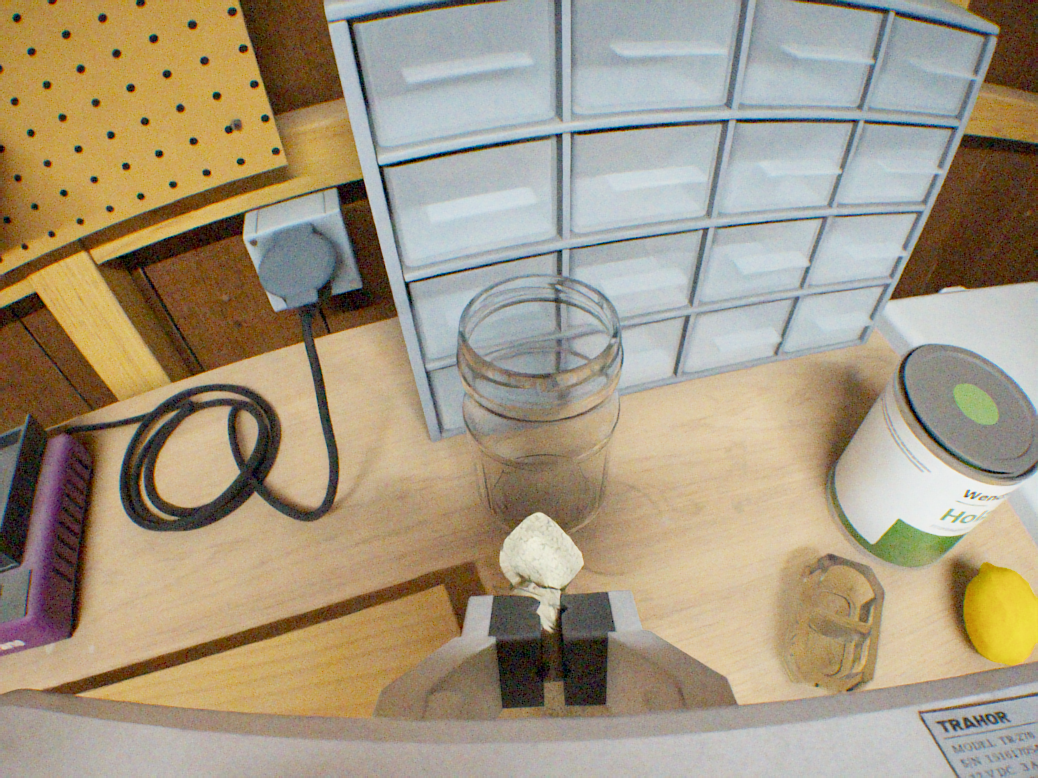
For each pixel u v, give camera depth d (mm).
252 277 495
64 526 380
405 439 440
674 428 432
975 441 270
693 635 349
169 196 340
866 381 451
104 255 379
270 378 486
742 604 357
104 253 378
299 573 386
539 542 124
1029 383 485
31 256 330
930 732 60
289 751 67
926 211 347
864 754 59
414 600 331
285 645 320
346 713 298
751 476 407
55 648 362
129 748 66
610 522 394
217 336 536
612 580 372
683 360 435
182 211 376
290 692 305
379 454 434
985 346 514
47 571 348
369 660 314
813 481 402
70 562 377
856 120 280
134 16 233
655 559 378
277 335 560
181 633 366
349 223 481
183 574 390
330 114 364
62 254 360
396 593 375
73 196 310
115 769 63
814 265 378
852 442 363
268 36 325
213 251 459
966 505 285
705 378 458
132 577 390
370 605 372
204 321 516
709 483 405
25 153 270
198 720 73
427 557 388
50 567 352
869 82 256
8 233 308
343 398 467
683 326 411
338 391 472
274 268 366
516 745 67
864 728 63
